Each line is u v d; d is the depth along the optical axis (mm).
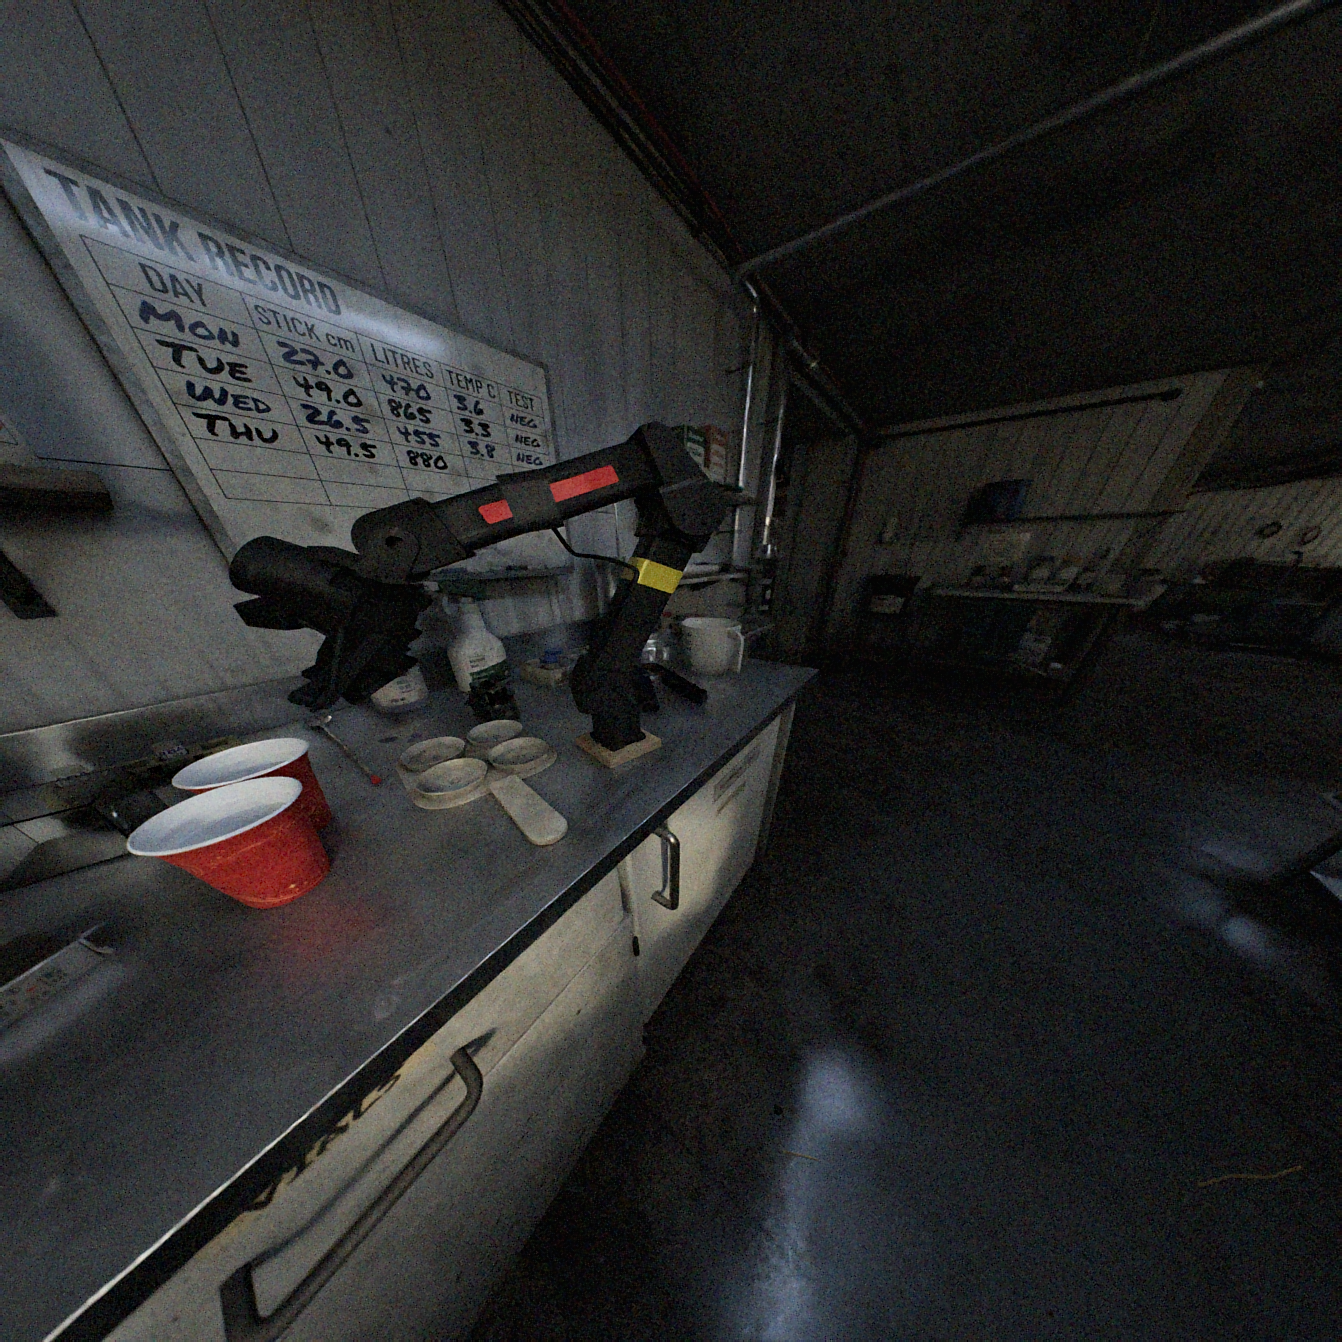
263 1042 198
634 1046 609
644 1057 727
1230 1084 683
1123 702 2353
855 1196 569
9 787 401
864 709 2287
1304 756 1736
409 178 506
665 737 516
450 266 567
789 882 1106
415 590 343
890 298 1252
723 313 1070
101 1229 143
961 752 1798
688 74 658
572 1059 426
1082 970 869
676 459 308
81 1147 163
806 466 2404
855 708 2303
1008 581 2324
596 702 403
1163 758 1731
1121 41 620
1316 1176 583
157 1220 145
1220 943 925
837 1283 502
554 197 647
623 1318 480
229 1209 157
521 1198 432
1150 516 2065
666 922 650
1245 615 4095
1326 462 3846
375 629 321
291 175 431
